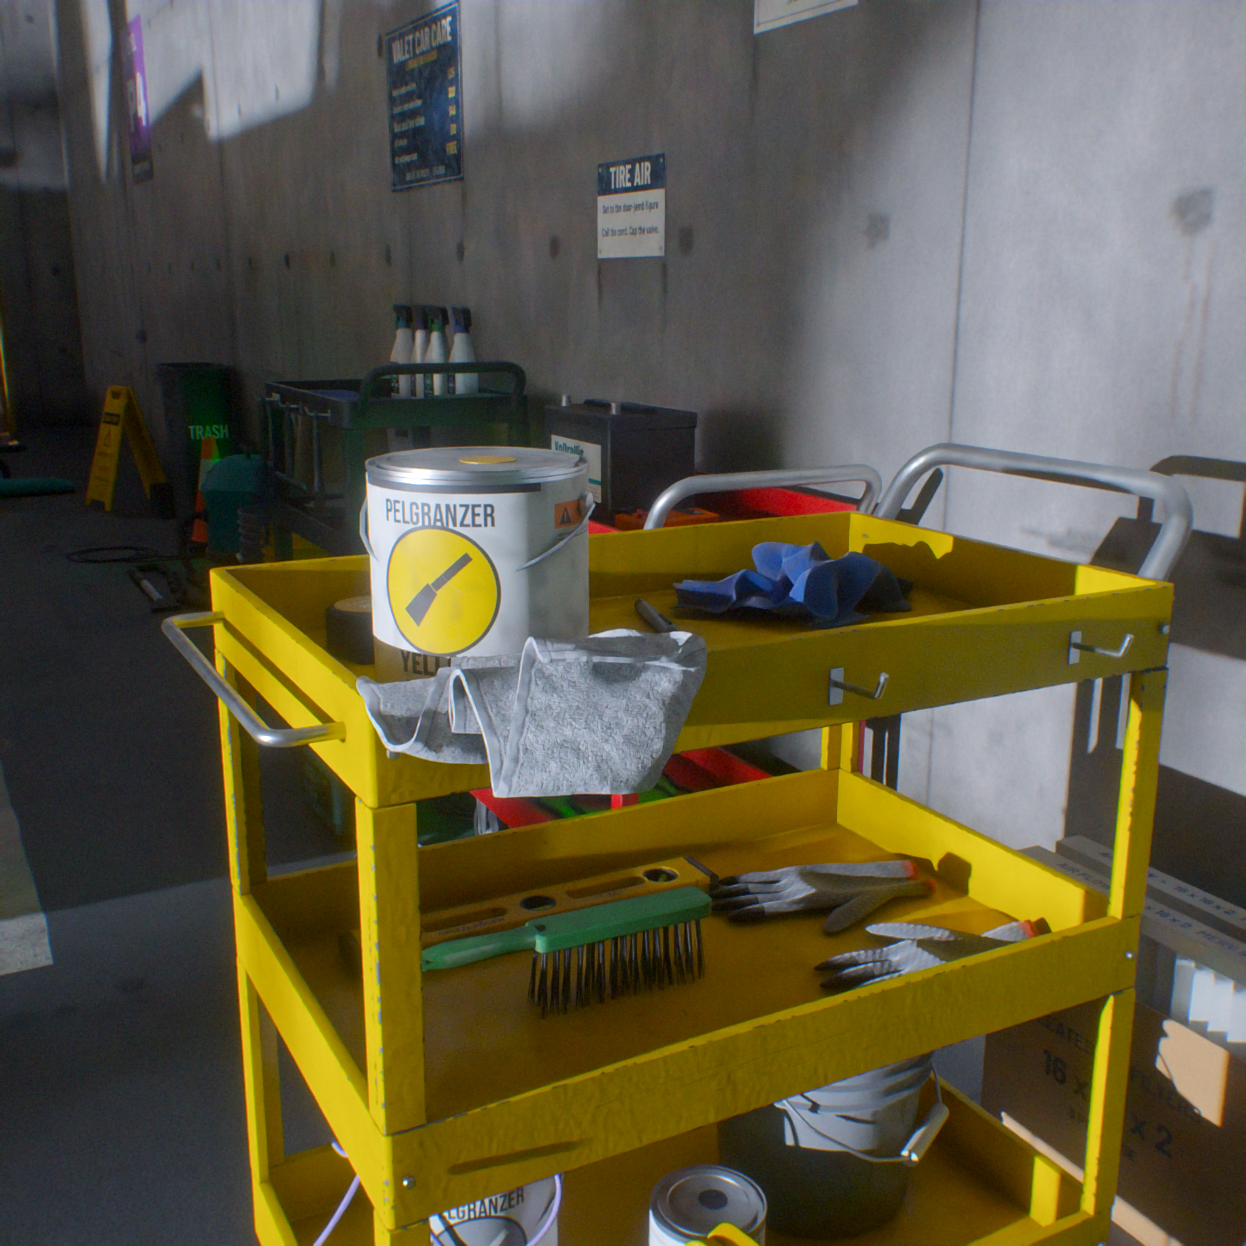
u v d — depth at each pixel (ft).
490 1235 3.923
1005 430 6.562
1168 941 5.178
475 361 11.074
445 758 2.766
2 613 15.613
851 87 7.286
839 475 6.616
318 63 15.380
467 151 11.940
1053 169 6.123
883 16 7.004
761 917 4.562
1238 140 5.299
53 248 35.097
